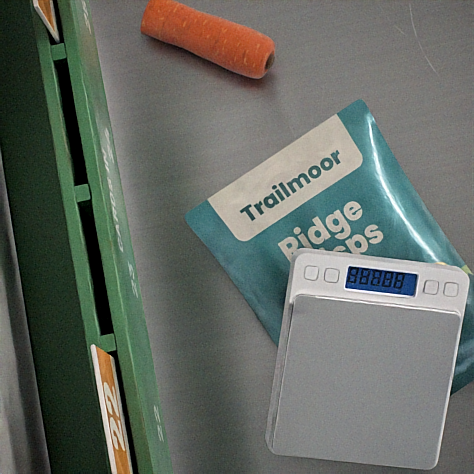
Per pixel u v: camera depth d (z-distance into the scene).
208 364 0.773
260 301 0.743
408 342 0.715
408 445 0.727
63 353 0.546
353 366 0.715
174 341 0.778
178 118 0.811
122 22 0.829
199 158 0.803
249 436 0.761
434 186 0.785
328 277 0.707
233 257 0.749
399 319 0.711
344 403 0.718
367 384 0.717
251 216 0.747
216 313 0.780
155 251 0.792
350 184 0.739
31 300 0.553
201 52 0.796
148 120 0.812
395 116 0.798
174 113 0.812
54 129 0.517
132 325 0.509
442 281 0.713
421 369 0.718
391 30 0.811
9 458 0.485
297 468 0.754
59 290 0.553
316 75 0.809
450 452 0.748
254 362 0.771
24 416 0.524
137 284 0.555
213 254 0.758
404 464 0.729
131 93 0.818
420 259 0.731
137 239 0.795
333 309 0.707
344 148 0.748
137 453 0.484
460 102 0.796
